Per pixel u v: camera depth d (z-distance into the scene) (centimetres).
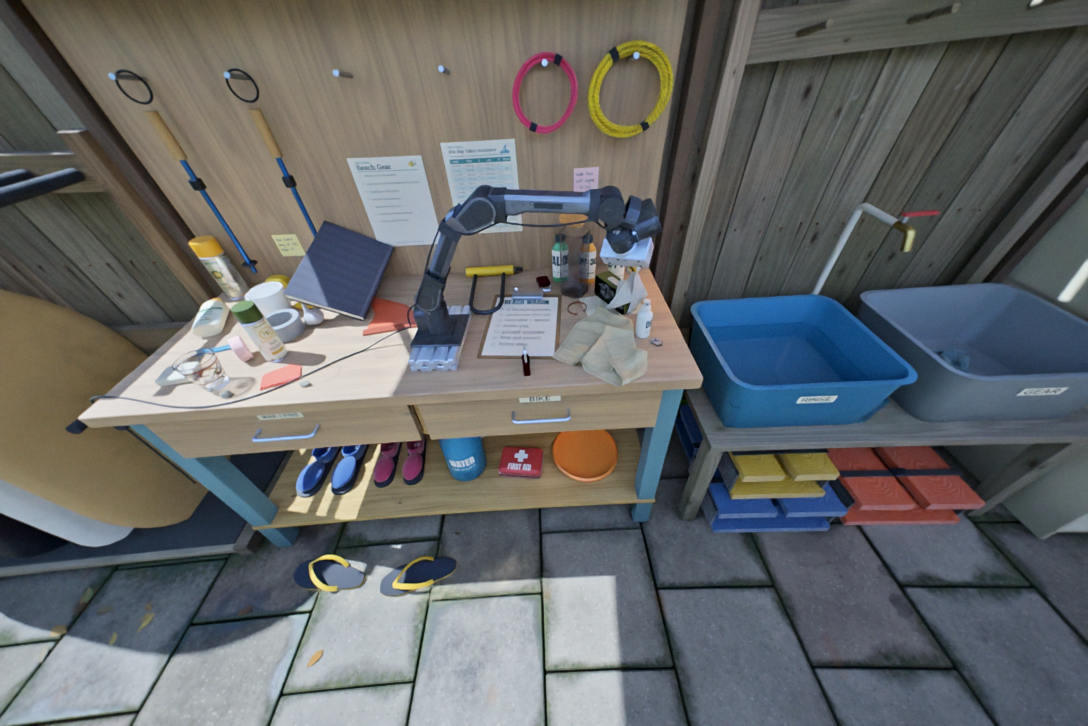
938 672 120.6
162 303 149.1
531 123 104.4
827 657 123.0
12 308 122.0
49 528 136.8
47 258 136.3
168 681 127.5
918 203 133.7
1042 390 110.4
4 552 141.2
